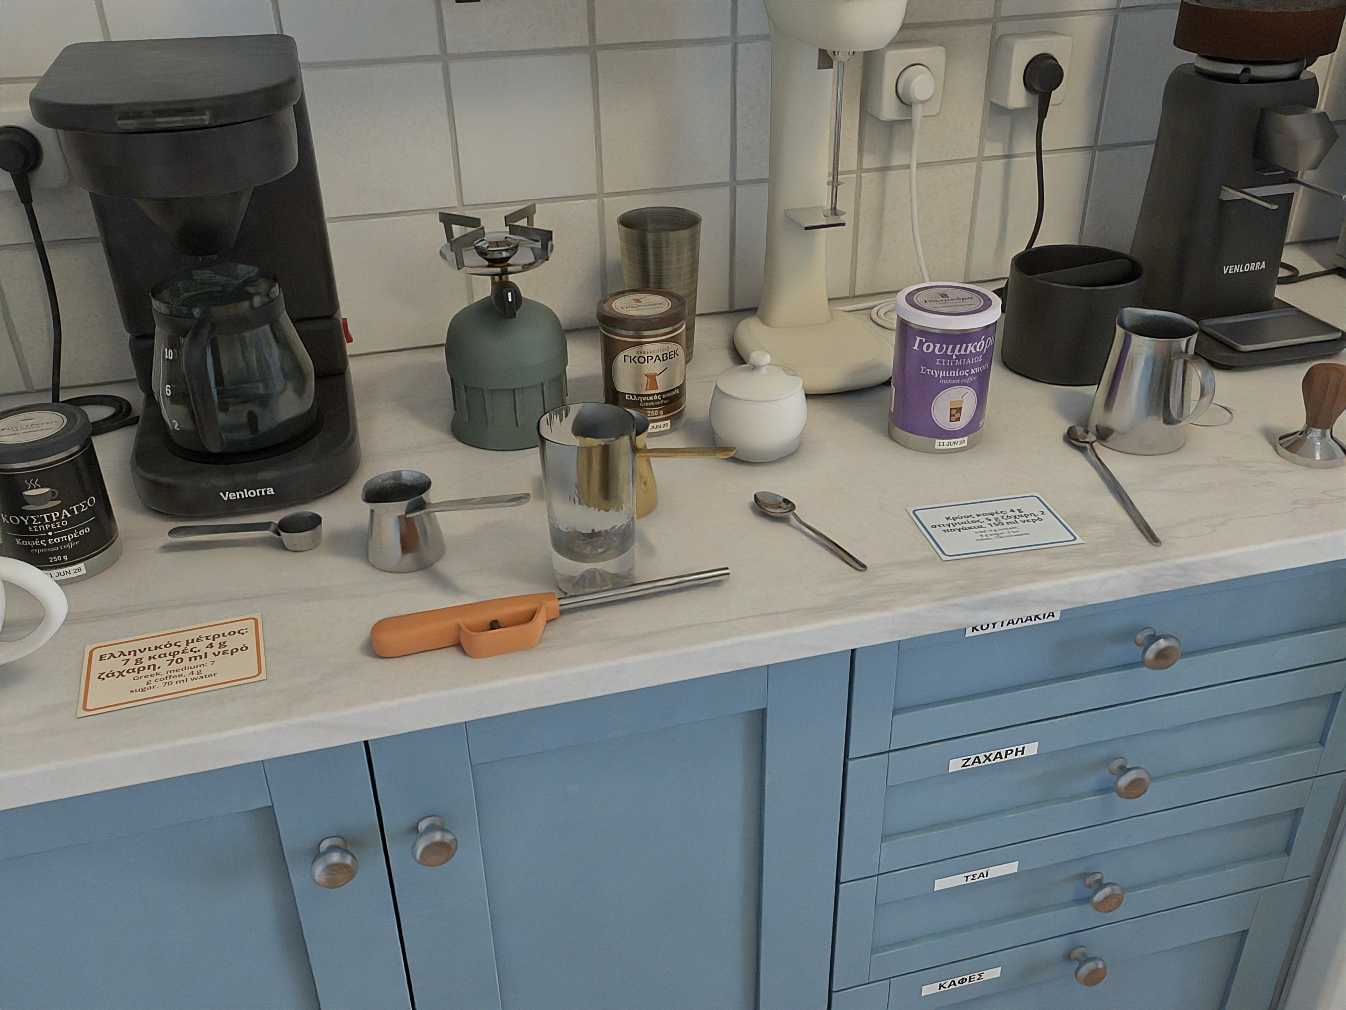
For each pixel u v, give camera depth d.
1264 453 1.128
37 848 0.867
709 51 1.293
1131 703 1.107
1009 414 1.206
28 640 0.832
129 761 0.806
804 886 1.106
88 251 1.225
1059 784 1.145
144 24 1.145
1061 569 0.968
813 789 1.049
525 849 1.004
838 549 0.988
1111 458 1.125
